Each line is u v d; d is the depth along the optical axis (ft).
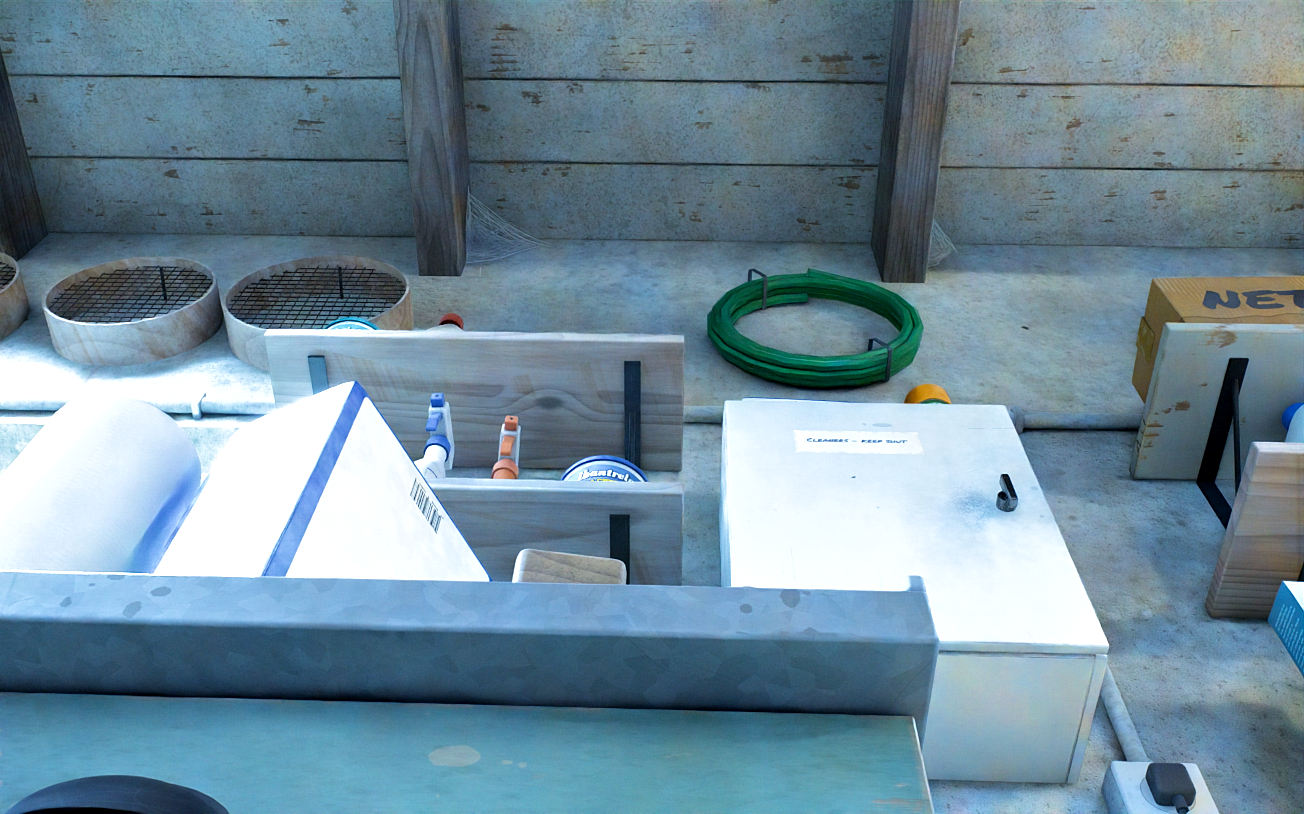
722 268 7.865
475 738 1.789
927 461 4.809
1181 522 5.498
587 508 4.532
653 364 5.563
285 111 7.891
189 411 6.290
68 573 1.908
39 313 7.330
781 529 4.428
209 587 1.878
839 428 5.021
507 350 5.556
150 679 1.871
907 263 7.607
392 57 7.691
